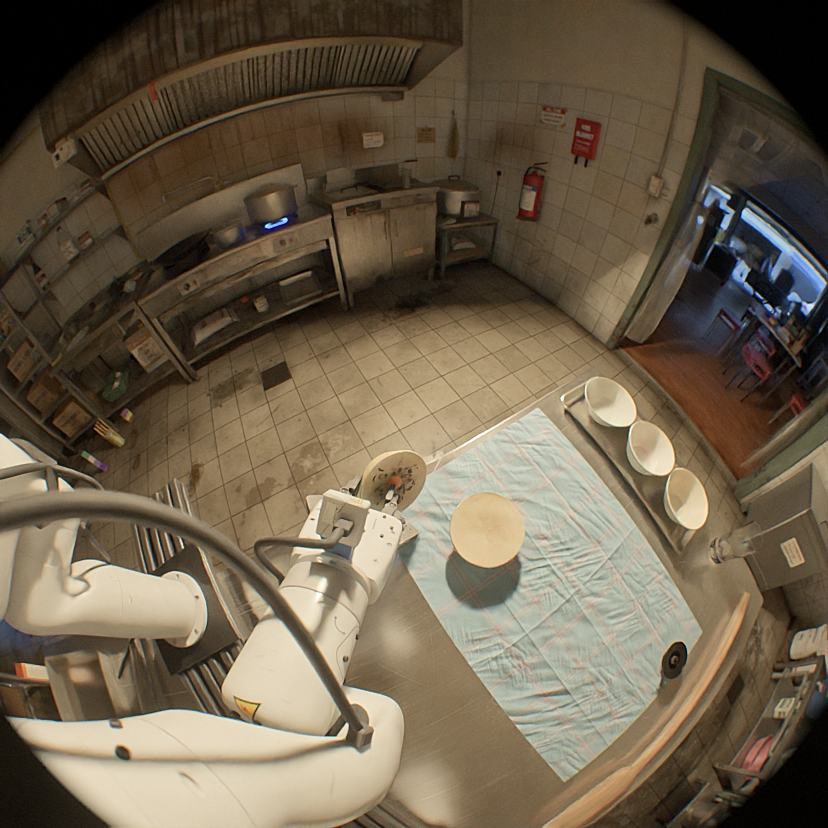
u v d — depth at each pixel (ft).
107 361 5.029
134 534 1.195
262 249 4.494
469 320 6.493
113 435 4.490
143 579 0.769
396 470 1.274
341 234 5.184
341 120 4.172
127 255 3.755
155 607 0.735
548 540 1.351
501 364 5.702
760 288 10.710
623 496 1.451
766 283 9.791
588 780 0.545
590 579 1.216
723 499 3.803
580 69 1.968
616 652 0.976
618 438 1.665
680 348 6.334
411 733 0.854
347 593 0.640
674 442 4.614
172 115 1.850
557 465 1.580
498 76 3.378
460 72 3.734
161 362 5.234
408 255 6.454
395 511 1.122
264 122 3.393
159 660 0.902
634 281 4.561
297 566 0.687
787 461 2.349
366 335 6.242
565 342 6.132
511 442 1.670
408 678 1.017
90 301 3.589
